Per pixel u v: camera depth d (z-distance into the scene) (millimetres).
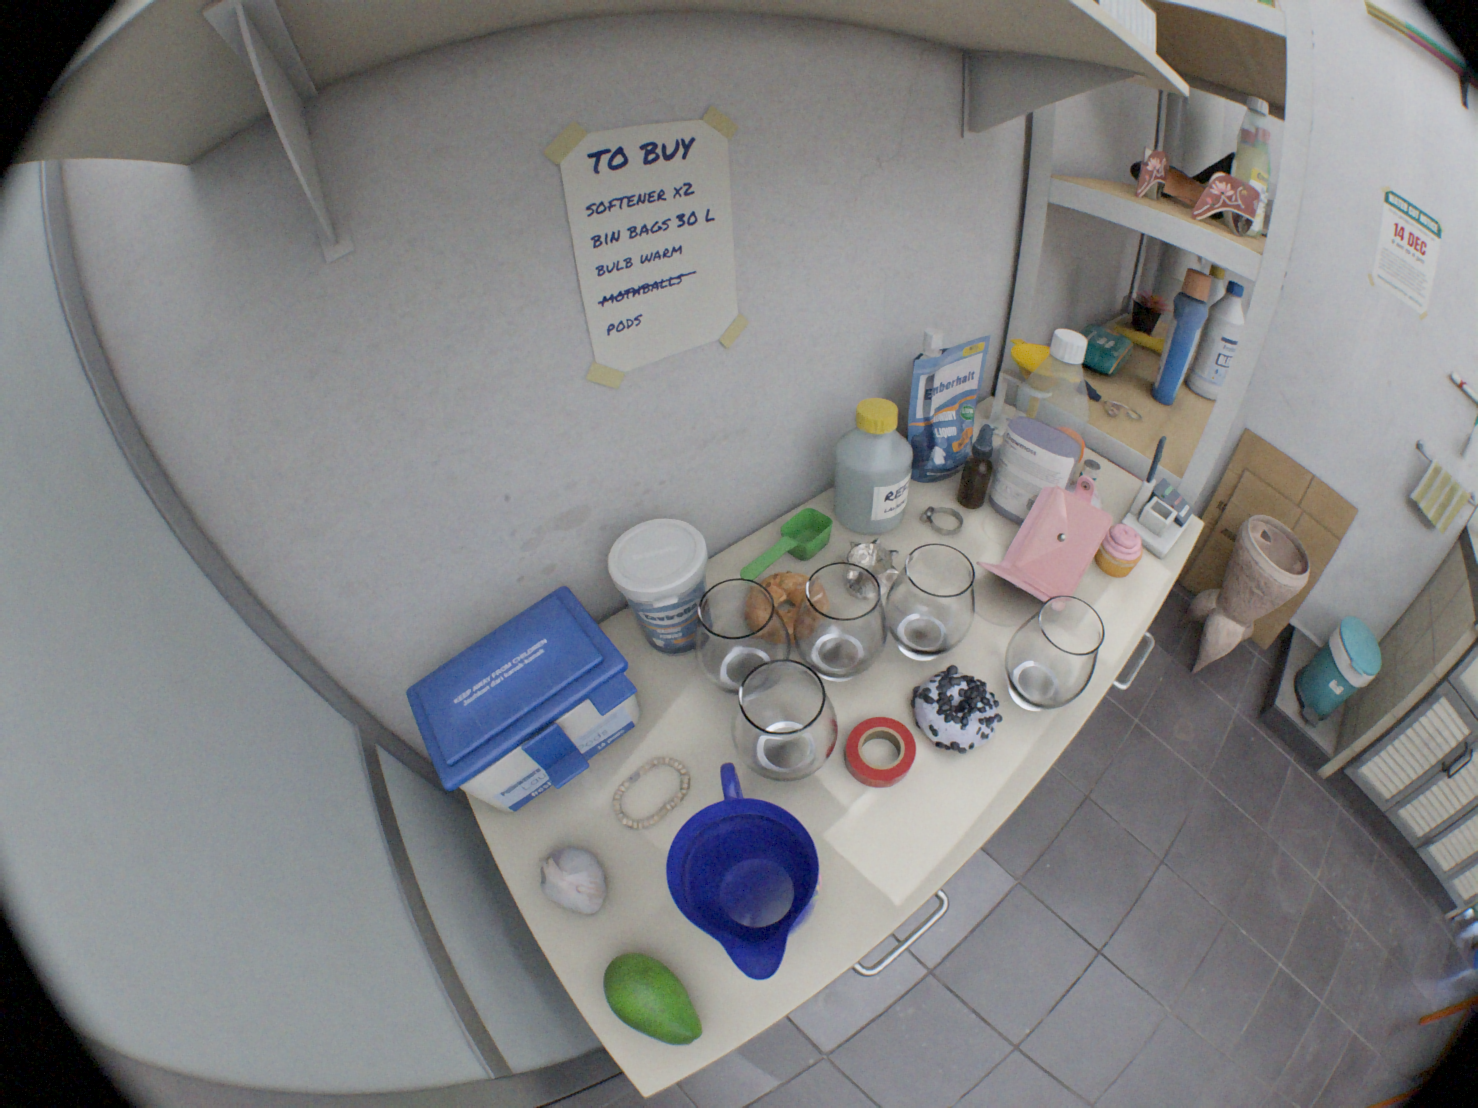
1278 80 340
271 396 252
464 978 272
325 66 125
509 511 446
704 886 362
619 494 518
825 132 411
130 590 138
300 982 123
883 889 366
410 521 383
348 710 382
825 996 866
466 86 223
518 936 420
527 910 356
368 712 437
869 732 450
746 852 389
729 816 346
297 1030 94
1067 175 681
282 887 163
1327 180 574
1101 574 576
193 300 172
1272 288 398
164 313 158
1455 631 476
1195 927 791
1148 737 1198
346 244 236
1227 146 787
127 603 133
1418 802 542
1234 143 762
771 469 642
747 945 262
